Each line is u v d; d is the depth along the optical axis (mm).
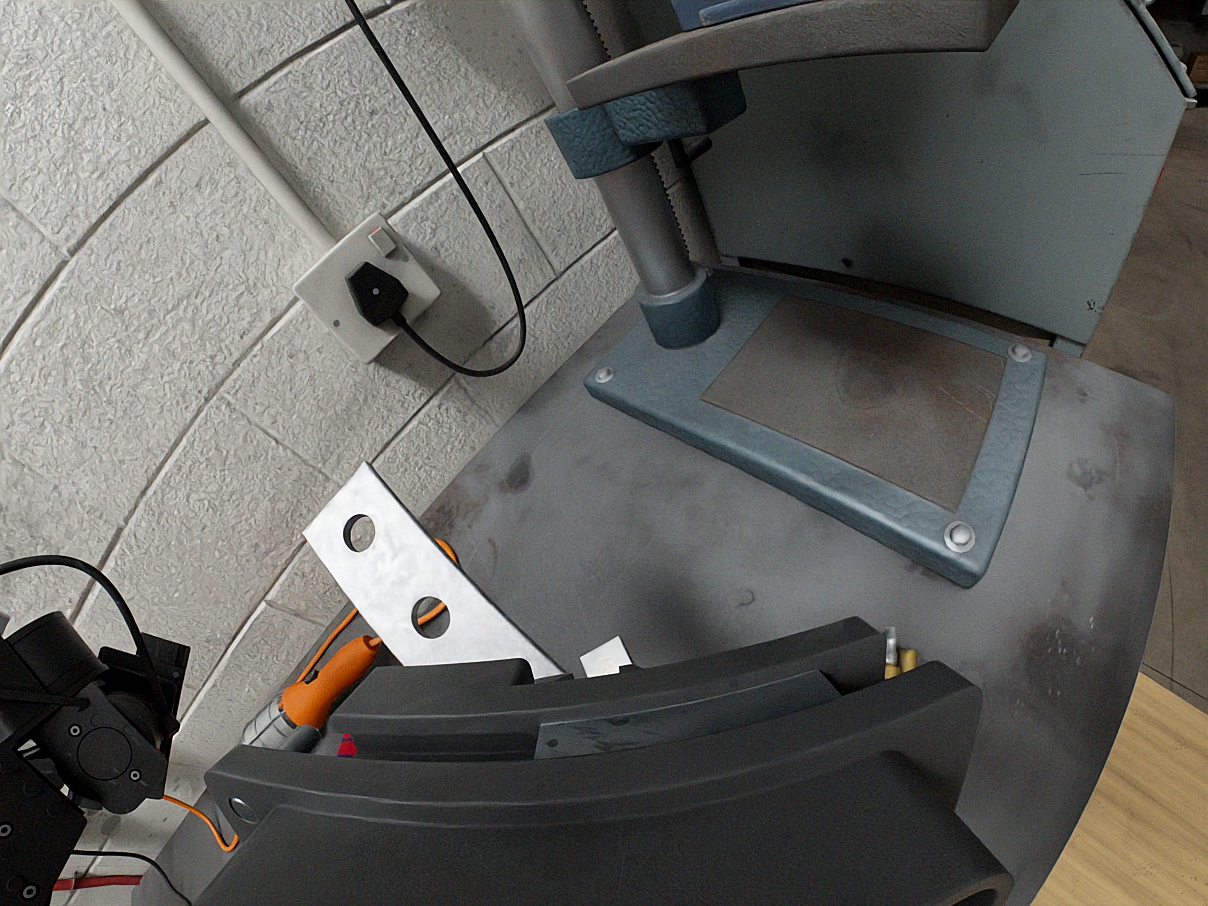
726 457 378
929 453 271
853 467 299
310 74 255
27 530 209
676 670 56
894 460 282
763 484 365
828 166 408
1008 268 326
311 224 313
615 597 363
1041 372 254
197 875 318
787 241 553
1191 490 590
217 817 373
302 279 318
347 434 447
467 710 53
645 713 51
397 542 144
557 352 604
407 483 527
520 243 492
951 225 348
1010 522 242
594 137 278
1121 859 123
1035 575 213
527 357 574
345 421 440
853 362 348
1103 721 138
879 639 51
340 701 417
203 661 393
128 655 184
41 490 215
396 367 457
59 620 120
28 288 165
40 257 164
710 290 425
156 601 333
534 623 380
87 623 272
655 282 407
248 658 439
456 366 446
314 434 420
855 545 298
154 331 263
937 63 227
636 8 365
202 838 358
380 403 461
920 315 344
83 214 178
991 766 166
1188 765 126
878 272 478
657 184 334
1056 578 203
